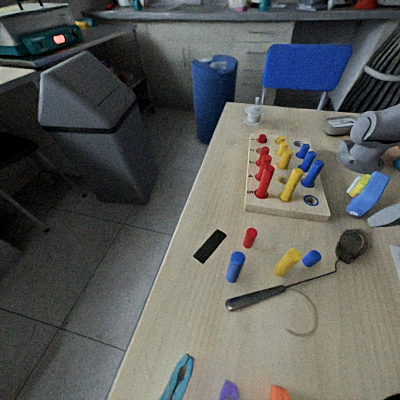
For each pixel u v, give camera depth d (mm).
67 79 772
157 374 248
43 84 745
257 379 243
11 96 1093
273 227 385
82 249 1152
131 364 255
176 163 1651
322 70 974
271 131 615
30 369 810
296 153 495
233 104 748
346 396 233
